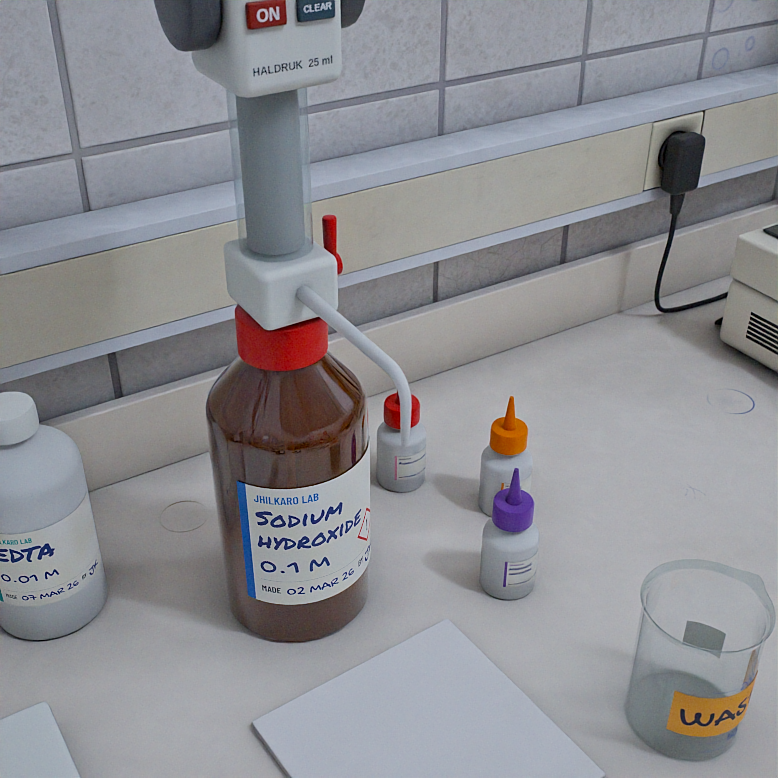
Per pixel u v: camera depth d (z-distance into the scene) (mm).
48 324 696
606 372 967
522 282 968
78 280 692
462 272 941
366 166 792
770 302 934
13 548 637
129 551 758
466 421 899
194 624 698
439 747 608
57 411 784
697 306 1076
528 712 629
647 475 836
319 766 597
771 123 1004
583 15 876
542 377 959
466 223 854
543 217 898
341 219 784
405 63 804
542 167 870
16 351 693
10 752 585
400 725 621
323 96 779
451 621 701
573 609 710
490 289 956
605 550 761
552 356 991
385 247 820
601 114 897
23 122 670
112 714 635
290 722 623
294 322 574
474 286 958
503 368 973
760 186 1117
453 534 775
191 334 816
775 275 919
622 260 1028
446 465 846
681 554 757
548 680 658
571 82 904
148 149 724
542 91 891
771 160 1033
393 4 774
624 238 1038
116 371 797
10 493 617
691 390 942
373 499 809
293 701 636
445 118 850
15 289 672
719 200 1090
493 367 974
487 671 656
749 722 631
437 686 646
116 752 611
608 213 1008
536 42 862
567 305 1015
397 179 796
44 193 699
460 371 968
